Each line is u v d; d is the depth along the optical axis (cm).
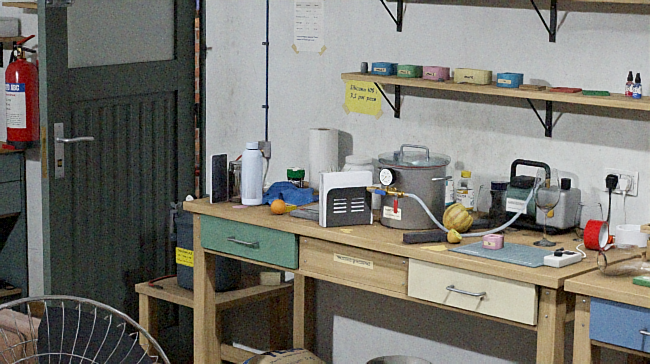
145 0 508.9
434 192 416.2
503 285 372.0
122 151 508.2
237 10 515.2
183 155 534.0
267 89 508.9
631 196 409.3
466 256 382.6
